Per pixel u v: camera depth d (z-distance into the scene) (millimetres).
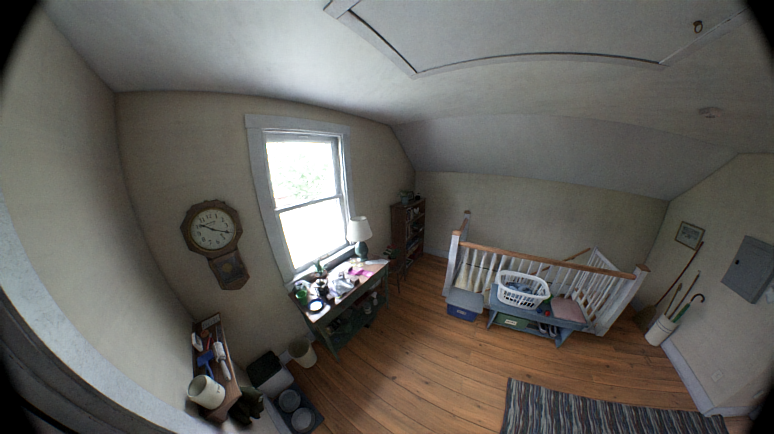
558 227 1766
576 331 1081
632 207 1012
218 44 271
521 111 1115
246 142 778
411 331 1591
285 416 676
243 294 866
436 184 2761
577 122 904
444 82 852
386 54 573
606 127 745
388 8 315
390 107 1353
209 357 397
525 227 2077
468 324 1591
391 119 1752
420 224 2968
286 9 255
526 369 940
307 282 1228
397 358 1287
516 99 913
